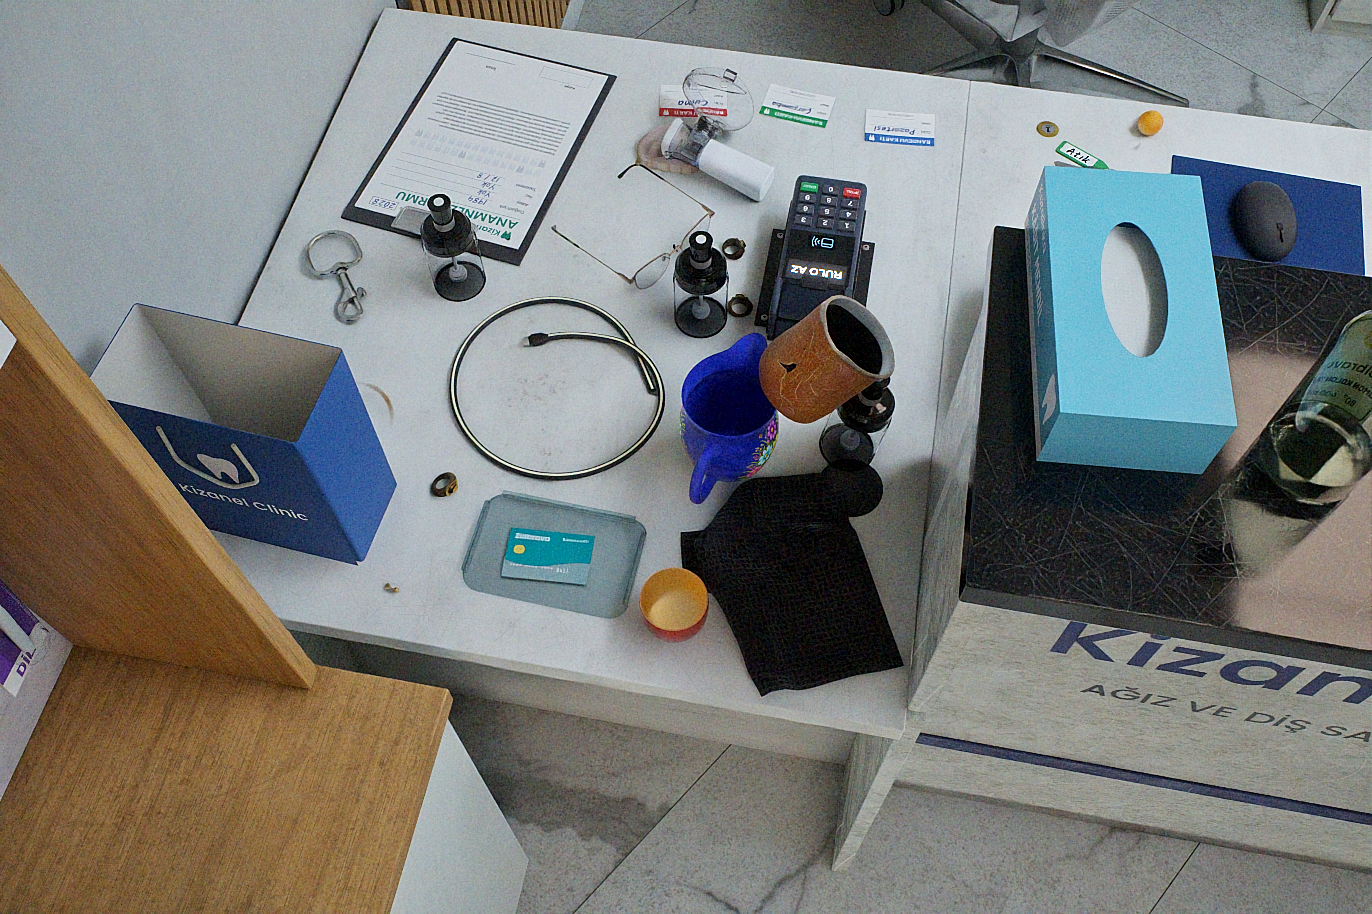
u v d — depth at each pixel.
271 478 1.074
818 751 1.809
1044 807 1.776
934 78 1.541
